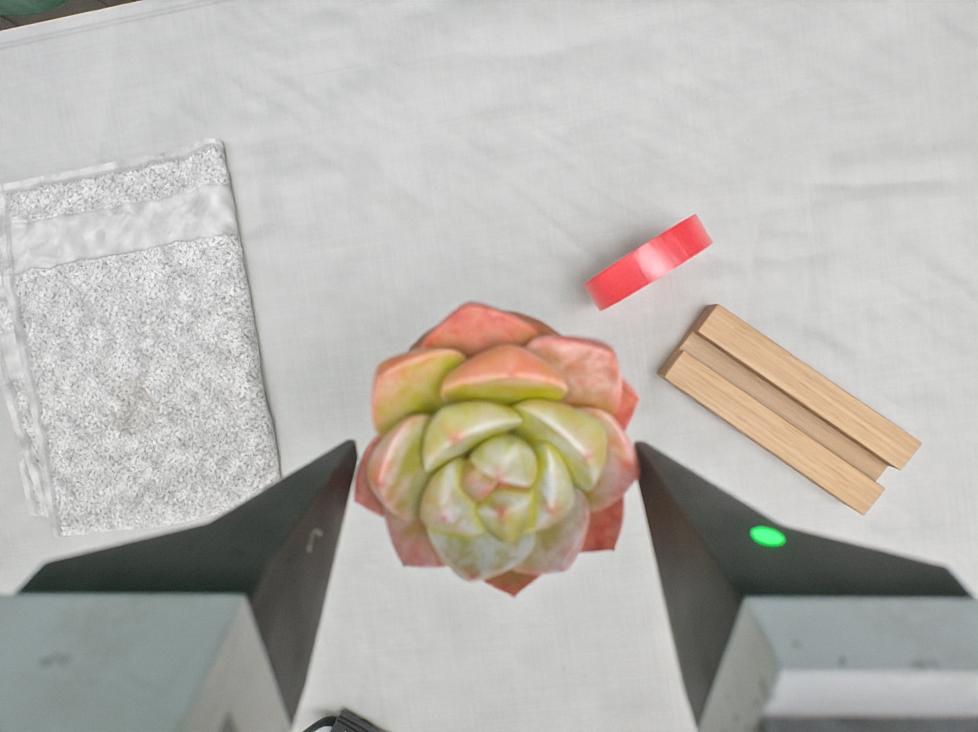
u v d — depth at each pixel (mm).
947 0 318
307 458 370
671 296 343
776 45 328
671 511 109
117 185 360
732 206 336
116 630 72
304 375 366
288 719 94
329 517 116
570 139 341
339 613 376
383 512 137
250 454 354
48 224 362
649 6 332
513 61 341
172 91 361
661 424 349
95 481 367
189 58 358
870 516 342
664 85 335
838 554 88
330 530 117
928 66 321
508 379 110
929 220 327
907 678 68
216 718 70
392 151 351
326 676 380
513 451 112
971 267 327
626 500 354
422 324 357
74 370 363
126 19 360
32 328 363
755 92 330
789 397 330
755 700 74
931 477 337
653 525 121
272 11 352
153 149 365
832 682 69
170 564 85
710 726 89
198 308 350
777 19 327
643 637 359
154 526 360
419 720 377
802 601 77
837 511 343
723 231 337
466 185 349
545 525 123
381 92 349
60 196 363
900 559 87
